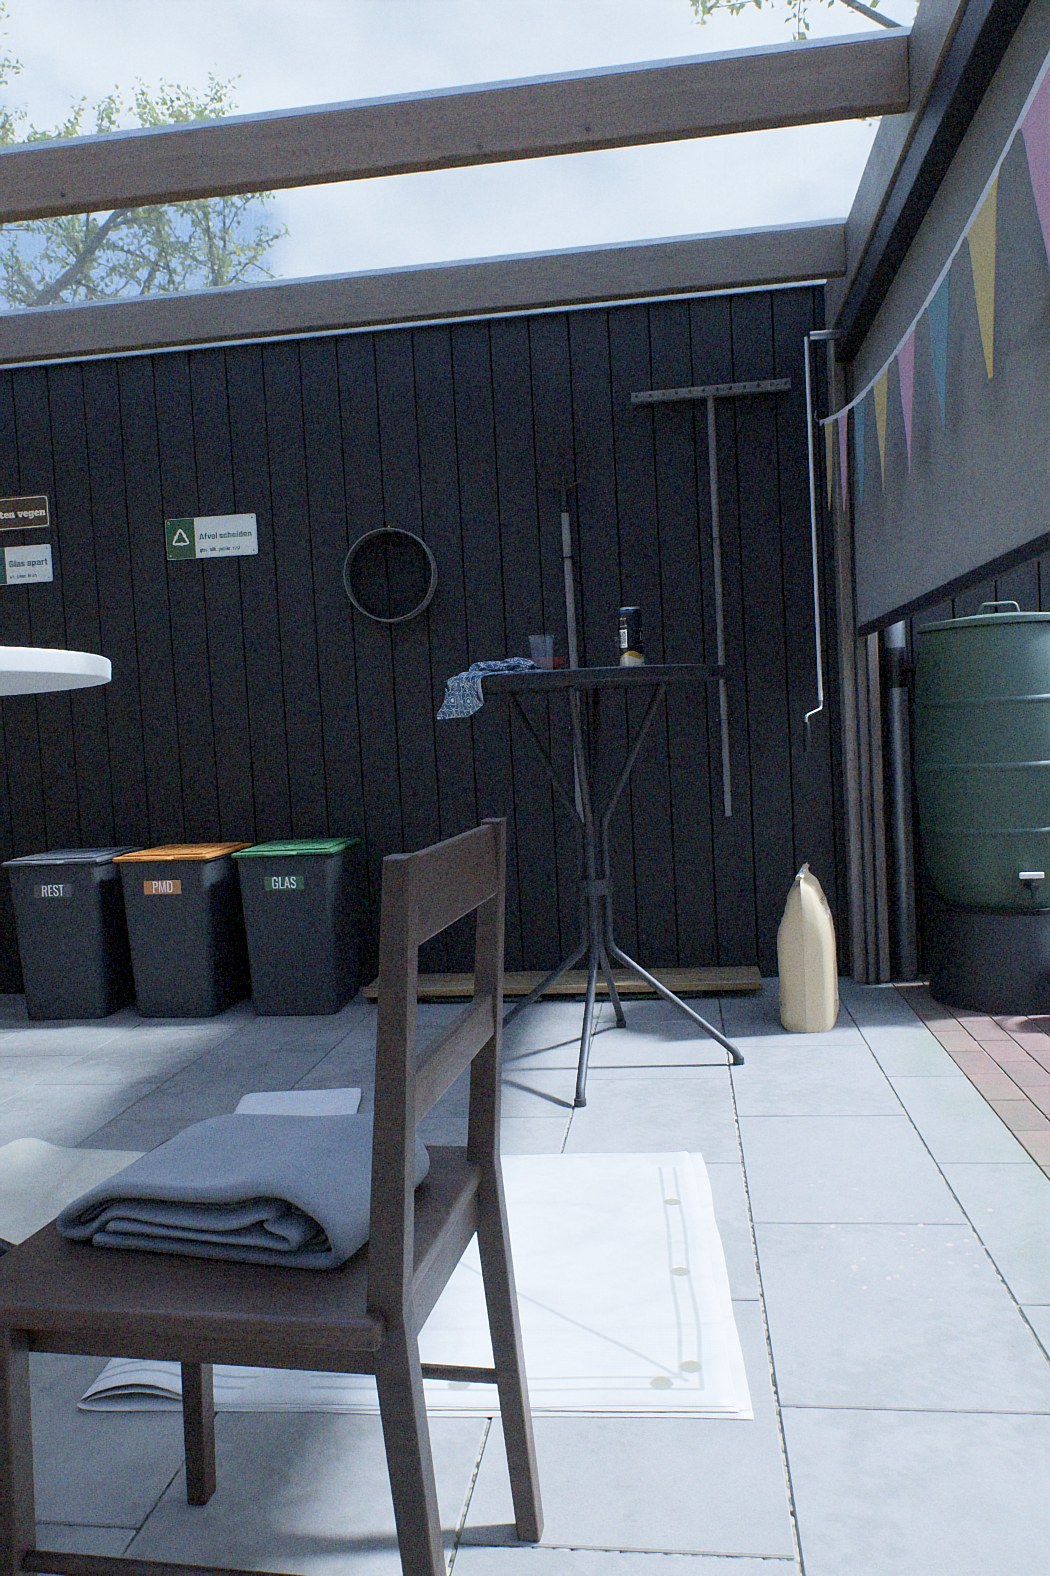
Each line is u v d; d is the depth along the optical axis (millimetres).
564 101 2703
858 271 3442
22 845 4652
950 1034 3416
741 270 3631
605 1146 2661
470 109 2734
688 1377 1701
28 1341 1126
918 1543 1349
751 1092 2987
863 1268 2018
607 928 3284
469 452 4313
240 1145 1277
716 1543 1366
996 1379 1667
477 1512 1443
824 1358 1744
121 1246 1170
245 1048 3677
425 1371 1411
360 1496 1485
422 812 4419
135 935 4134
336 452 4381
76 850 4410
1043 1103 2791
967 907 3685
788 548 4174
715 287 3674
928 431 2821
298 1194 1108
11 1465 1101
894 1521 1387
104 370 4488
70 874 4141
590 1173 2492
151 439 4478
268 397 4406
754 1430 1578
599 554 4269
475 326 4282
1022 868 3556
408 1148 1018
